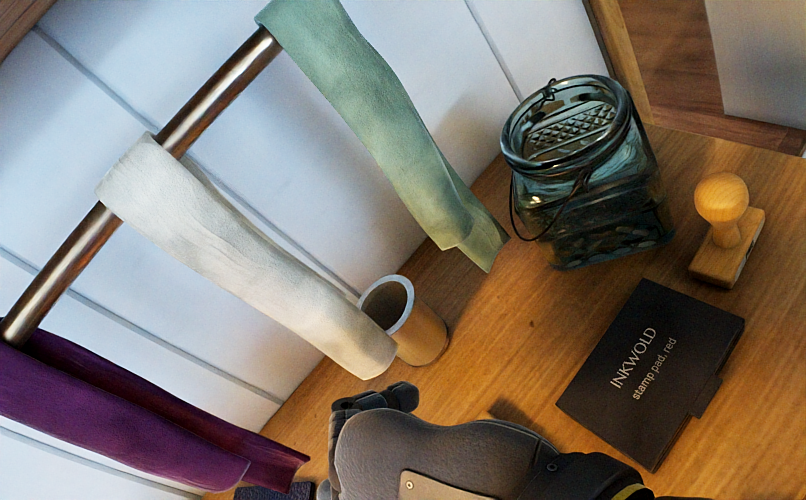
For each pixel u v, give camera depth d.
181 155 0.225
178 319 0.391
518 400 0.338
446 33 0.429
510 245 0.427
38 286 0.207
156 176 0.213
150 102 0.322
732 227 0.280
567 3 0.494
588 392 0.296
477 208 0.363
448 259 0.463
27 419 0.218
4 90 0.269
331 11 0.229
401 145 0.277
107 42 0.293
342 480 0.183
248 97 0.357
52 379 0.219
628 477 0.138
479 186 0.500
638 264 0.344
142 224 0.218
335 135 0.408
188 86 0.332
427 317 0.382
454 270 0.450
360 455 0.176
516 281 0.400
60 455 0.373
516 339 0.368
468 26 0.439
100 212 0.212
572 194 0.296
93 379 0.255
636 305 0.311
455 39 0.437
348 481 0.181
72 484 0.387
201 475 0.286
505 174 0.487
